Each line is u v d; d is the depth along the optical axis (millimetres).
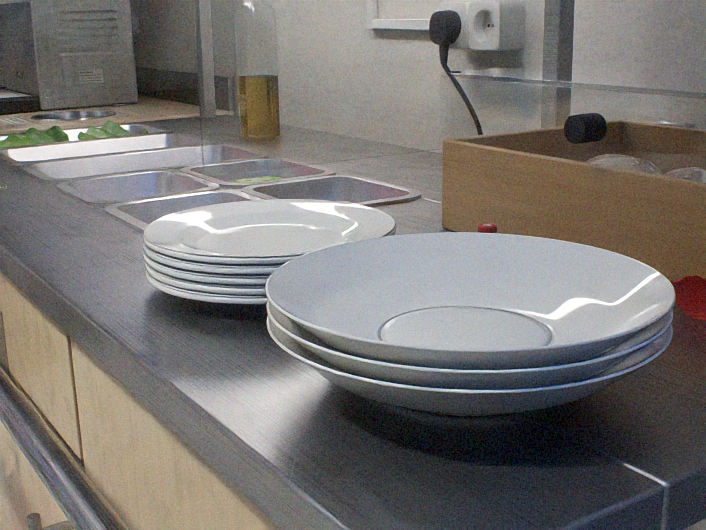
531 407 431
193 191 1065
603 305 523
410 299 566
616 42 1088
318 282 550
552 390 412
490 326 524
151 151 1379
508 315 542
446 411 434
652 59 1049
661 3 1026
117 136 1664
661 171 898
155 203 1020
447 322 532
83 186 1152
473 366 418
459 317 540
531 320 533
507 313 546
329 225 743
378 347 419
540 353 408
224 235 723
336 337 431
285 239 707
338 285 559
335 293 551
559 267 572
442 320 536
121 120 1827
